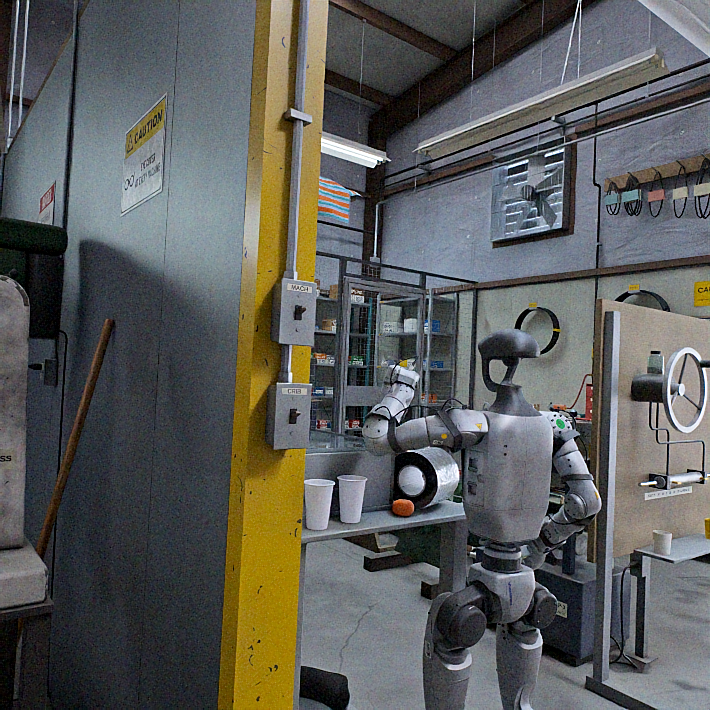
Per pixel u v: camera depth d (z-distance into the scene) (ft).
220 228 3.923
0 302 3.863
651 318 8.701
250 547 3.456
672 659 8.830
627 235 17.692
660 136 17.099
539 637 4.901
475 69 22.216
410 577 11.896
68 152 7.842
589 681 7.831
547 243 19.893
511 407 4.492
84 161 7.206
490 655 8.677
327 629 9.293
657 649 9.145
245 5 3.819
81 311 6.873
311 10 3.701
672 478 8.610
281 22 3.575
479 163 22.268
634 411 8.422
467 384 22.313
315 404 18.192
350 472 4.779
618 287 17.806
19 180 11.573
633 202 17.235
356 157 21.193
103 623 5.472
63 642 6.624
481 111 22.577
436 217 24.177
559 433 4.743
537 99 16.534
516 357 4.601
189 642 3.925
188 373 4.212
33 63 19.225
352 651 8.595
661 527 8.880
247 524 3.444
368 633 9.220
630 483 8.360
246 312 3.553
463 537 5.127
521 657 4.757
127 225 5.614
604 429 7.873
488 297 21.756
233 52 3.924
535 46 20.759
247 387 3.486
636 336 8.453
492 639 9.218
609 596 7.804
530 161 20.722
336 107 26.263
